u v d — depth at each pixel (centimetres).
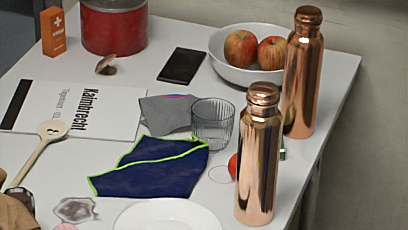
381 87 236.8
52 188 186.4
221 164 195.0
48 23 218.8
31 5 403.7
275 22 235.7
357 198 257.0
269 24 226.0
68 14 240.5
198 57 225.4
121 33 221.8
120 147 197.9
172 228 178.0
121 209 182.5
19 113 204.6
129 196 184.6
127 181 188.3
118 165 191.4
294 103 198.0
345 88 219.7
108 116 205.3
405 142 243.3
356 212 259.6
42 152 195.3
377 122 242.5
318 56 192.5
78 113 205.6
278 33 225.9
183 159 193.4
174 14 242.8
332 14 230.0
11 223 164.7
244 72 210.0
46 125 200.2
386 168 249.2
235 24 225.2
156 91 215.0
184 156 193.7
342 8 228.4
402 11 224.4
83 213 181.0
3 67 364.7
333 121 209.7
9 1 405.6
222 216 182.3
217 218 178.5
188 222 179.2
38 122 202.3
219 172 192.9
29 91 211.3
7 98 210.0
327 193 259.0
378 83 236.5
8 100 209.4
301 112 199.0
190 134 202.7
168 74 218.9
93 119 204.1
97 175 189.7
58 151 195.8
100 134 200.0
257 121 167.5
